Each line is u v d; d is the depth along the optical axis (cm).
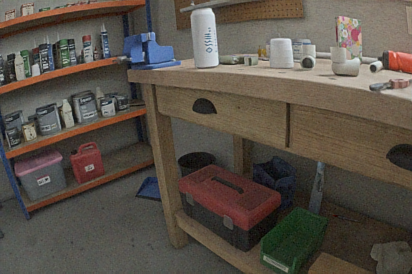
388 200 87.7
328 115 46.2
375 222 86.9
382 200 90.4
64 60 156.3
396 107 29.9
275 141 59.1
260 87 51.0
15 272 98.1
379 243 75.0
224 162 173.2
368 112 34.3
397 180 36.4
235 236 87.8
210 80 62.1
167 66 84.7
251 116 62.8
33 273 100.7
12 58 137.1
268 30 115.4
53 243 126.5
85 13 172.3
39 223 144.1
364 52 81.6
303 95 43.7
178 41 172.5
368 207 97.2
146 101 101.1
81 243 128.6
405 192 79.7
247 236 84.0
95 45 198.9
